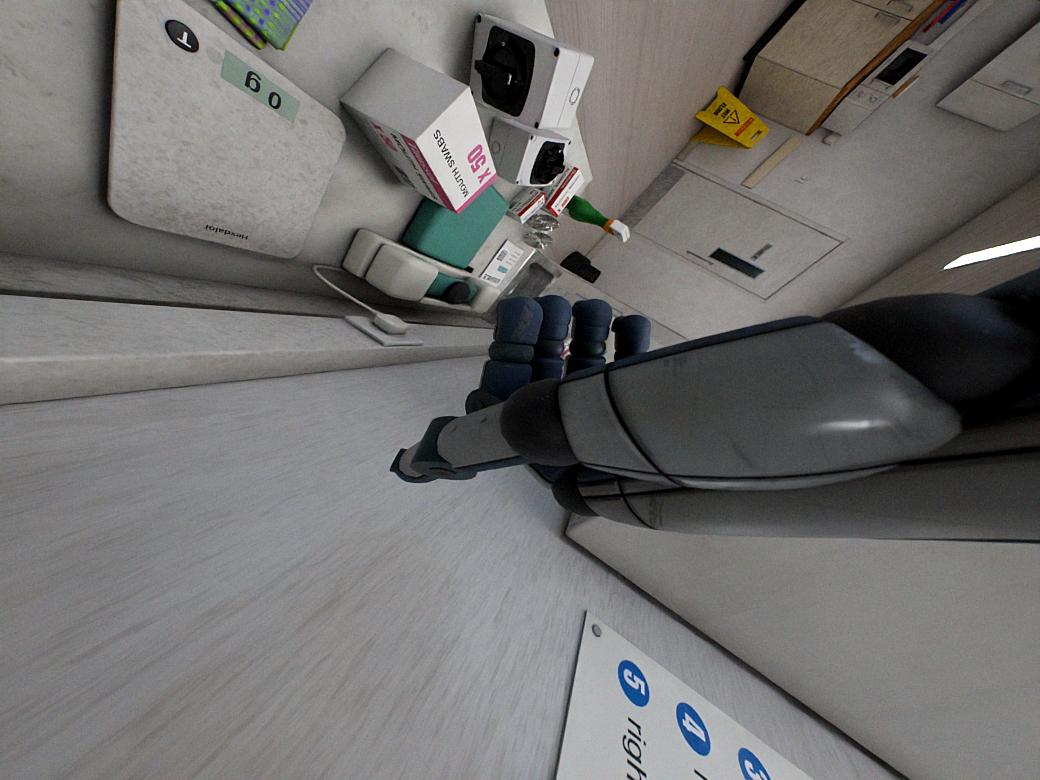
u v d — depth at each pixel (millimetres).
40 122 227
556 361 102
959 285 1929
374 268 479
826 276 3017
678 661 265
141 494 179
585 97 1656
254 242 375
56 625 127
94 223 285
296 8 253
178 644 139
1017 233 1957
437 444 71
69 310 213
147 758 112
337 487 246
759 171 2948
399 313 657
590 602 272
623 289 3675
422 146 327
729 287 3311
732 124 2695
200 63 244
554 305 94
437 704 164
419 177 400
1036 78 2124
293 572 183
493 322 1138
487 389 90
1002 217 2259
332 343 354
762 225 3084
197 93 255
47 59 210
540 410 50
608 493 56
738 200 3092
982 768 243
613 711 202
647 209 3376
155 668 130
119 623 135
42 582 135
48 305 208
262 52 271
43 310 203
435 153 344
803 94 2465
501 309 87
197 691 130
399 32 322
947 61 2411
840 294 3019
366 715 148
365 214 462
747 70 2685
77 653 124
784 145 2839
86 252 297
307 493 229
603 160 2281
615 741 188
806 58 2292
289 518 208
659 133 2526
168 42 227
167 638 138
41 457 171
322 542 205
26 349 175
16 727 106
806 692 276
